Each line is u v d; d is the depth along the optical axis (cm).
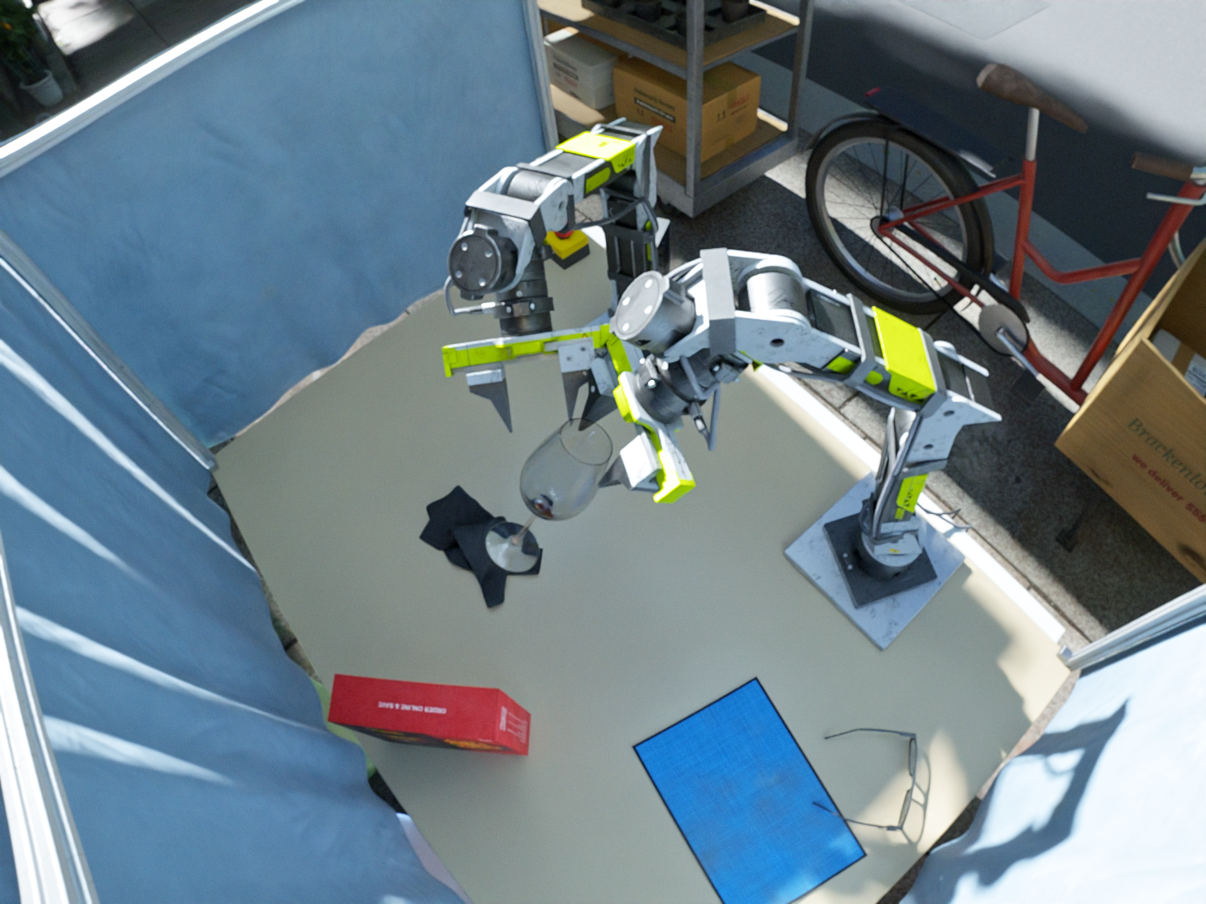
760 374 121.0
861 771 87.5
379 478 116.8
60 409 65.6
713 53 183.2
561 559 107.0
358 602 105.9
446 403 123.3
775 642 97.9
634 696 95.9
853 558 99.9
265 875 48.3
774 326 51.4
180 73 73.2
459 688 77.4
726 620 100.2
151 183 80.4
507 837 87.1
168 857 38.1
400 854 80.8
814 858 82.0
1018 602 96.9
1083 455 151.2
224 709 62.2
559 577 105.6
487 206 64.3
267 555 111.1
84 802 33.5
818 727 91.3
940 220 241.4
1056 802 63.0
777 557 104.3
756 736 91.3
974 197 160.2
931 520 105.1
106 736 40.1
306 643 102.9
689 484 60.4
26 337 67.1
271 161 93.6
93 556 55.6
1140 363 121.8
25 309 71.8
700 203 222.4
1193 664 58.5
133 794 38.5
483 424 120.4
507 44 106.5
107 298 87.5
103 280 85.1
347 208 108.8
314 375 226.5
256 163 91.2
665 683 96.4
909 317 218.8
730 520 108.0
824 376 56.5
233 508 116.2
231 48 75.9
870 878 79.9
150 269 89.3
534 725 94.8
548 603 103.7
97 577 54.4
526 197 66.4
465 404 122.8
